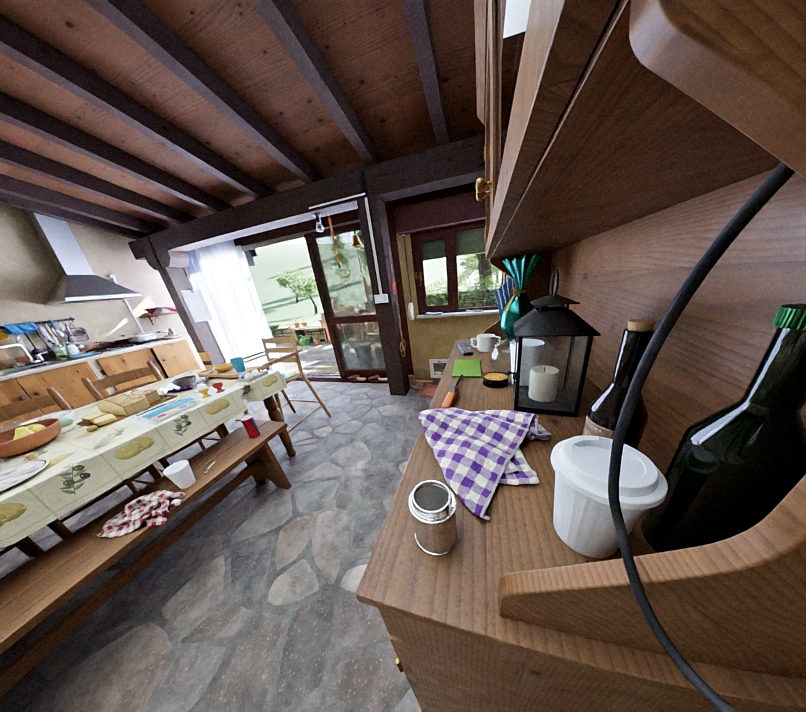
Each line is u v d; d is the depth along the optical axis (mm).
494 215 448
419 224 2098
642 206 354
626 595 156
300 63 1046
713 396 304
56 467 710
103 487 771
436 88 1200
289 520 1219
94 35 919
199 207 2362
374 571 262
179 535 974
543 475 368
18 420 1700
